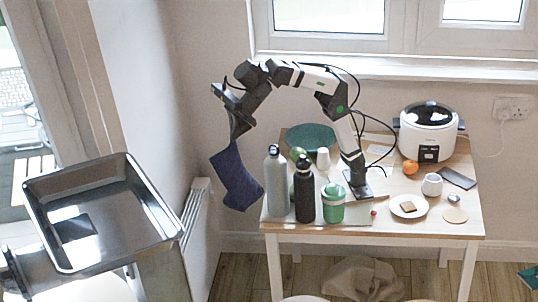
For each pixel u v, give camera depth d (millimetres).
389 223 2334
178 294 1762
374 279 3067
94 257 1568
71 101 2043
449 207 2411
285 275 3207
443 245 2370
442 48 2643
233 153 2071
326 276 3098
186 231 2576
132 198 1738
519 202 3073
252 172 2987
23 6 1804
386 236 2313
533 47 2612
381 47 2646
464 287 2505
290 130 2689
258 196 2194
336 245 3269
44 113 2024
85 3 1774
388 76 2556
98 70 1907
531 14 2519
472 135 2824
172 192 2602
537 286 3174
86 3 1775
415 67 2598
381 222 2337
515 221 3154
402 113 2548
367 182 2462
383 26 2598
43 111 2018
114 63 1972
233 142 2053
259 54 2646
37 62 1915
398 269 3259
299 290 3135
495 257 3302
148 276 1668
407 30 2594
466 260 2405
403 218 2357
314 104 2736
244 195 2159
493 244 3246
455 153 2672
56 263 1457
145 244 1607
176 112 2619
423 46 2639
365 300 3087
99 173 1765
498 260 3316
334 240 2366
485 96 2692
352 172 2405
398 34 2606
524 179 2980
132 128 2140
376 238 2354
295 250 3209
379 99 2713
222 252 3317
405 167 2524
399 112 2753
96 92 1949
